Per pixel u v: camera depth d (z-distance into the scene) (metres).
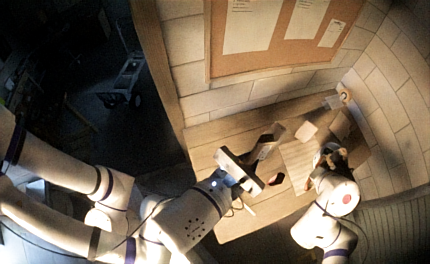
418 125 0.465
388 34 0.495
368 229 0.942
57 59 2.605
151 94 2.168
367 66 0.811
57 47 2.364
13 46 1.293
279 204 0.827
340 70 0.975
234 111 1.059
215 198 0.323
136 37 2.816
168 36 0.457
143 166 1.756
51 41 2.003
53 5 1.601
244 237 1.464
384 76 0.686
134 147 1.847
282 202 0.831
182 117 0.891
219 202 0.323
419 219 0.356
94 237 0.261
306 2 0.418
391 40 0.495
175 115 0.850
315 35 0.593
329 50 0.715
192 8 0.392
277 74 0.829
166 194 1.592
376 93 0.810
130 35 2.871
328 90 1.190
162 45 0.463
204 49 0.546
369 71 0.810
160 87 0.633
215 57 0.596
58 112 1.125
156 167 1.754
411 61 0.395
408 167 0.580
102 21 2.462
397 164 0.697
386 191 0.809
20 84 1.497
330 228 0.336
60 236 0.207
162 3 0.347
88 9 2.286
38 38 1.975
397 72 0.554
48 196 0.720
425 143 0.408
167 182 1.693
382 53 0.625
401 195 0.598
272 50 0.639
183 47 0.517
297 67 0.817
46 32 2.027
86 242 0.242
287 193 0.852
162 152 1.830
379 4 0.362
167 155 1.817
